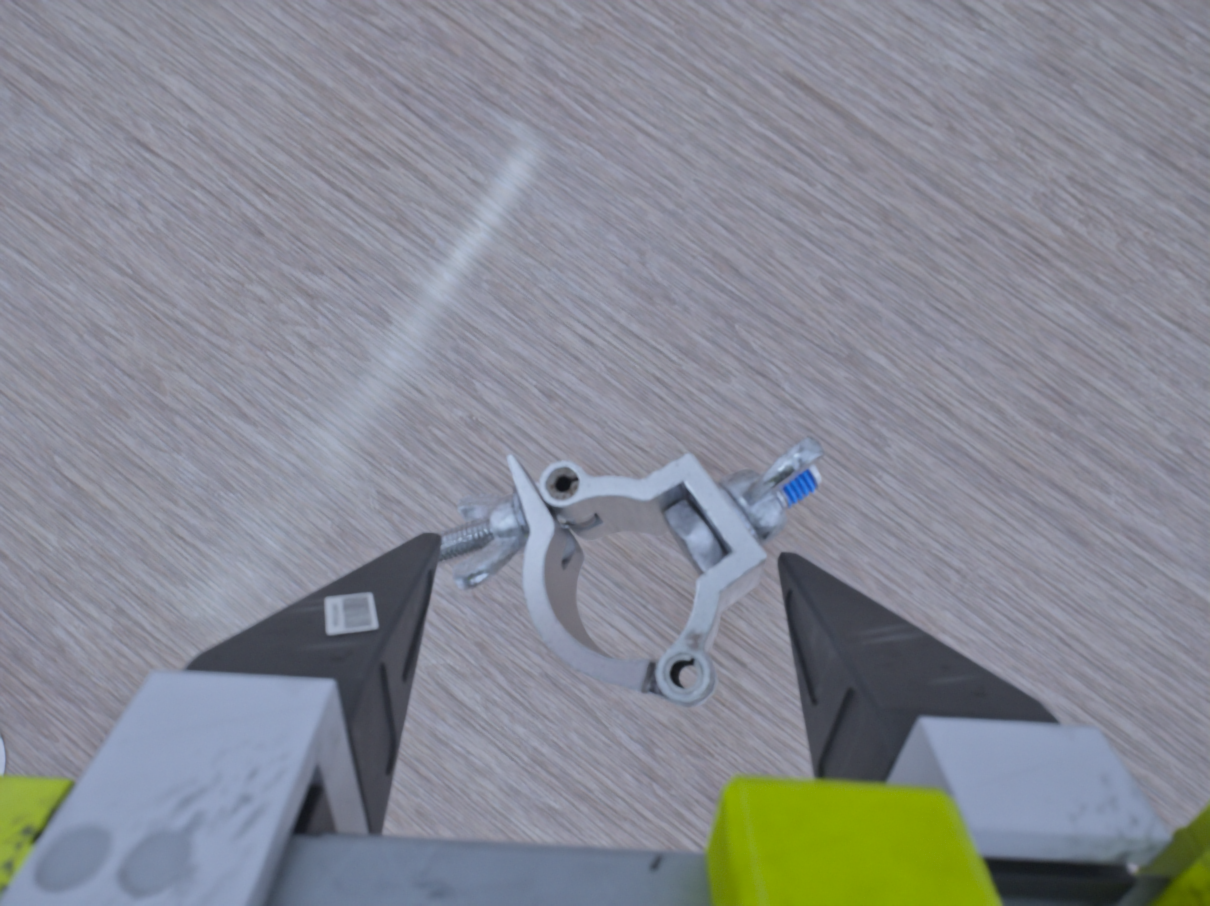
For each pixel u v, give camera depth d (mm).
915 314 225
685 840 247
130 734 79
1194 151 211
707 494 140
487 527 161
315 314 255
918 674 108
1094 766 83
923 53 220
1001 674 228
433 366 249
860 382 229
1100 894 82
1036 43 215
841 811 66
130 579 272
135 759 77
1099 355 218
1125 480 219
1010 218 220
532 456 246
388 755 118
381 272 250
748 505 146
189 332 262
